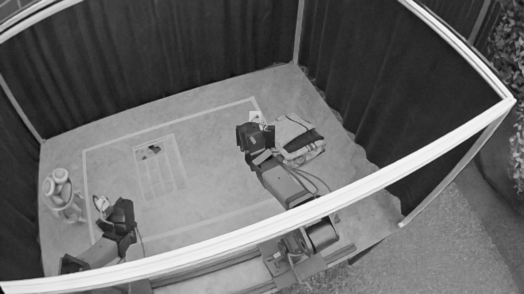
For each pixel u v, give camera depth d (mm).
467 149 717
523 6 1754
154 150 1223
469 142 700
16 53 812
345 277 1564
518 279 1408
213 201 1100
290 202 644
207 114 1368
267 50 1516
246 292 863
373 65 1052
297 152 1225
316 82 1510
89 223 967
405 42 860
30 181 973
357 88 1175
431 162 897
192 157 1217
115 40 1070
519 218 1759
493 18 2745
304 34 1471
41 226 903
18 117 984
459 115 728
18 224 747
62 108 1158
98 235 943
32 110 1050
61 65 1005
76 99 1174
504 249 1600
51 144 1181
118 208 734
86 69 1097
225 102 1421
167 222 1025
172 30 1197
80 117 1265
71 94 1148
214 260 952
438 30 668
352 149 1290
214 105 1406
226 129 1320
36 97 1016
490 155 2177
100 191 1067
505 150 2221
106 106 1280
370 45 1016
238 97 1446
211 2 1171
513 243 1621
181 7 1131
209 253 303
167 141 1258
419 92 869
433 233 1738
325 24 1243
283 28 1463
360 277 1562
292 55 1633
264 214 1081
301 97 1469
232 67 1525
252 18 1319
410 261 1618
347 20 1096
